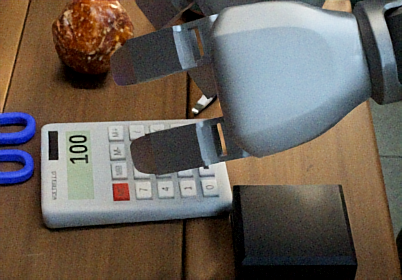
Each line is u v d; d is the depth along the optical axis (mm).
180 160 537
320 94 504
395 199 1950
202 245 678
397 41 506
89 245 681
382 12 501
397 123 2122
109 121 780
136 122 754
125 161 721
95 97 803
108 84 815
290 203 655
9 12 898
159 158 545
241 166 737
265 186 667
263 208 652
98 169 713
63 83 818
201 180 705
